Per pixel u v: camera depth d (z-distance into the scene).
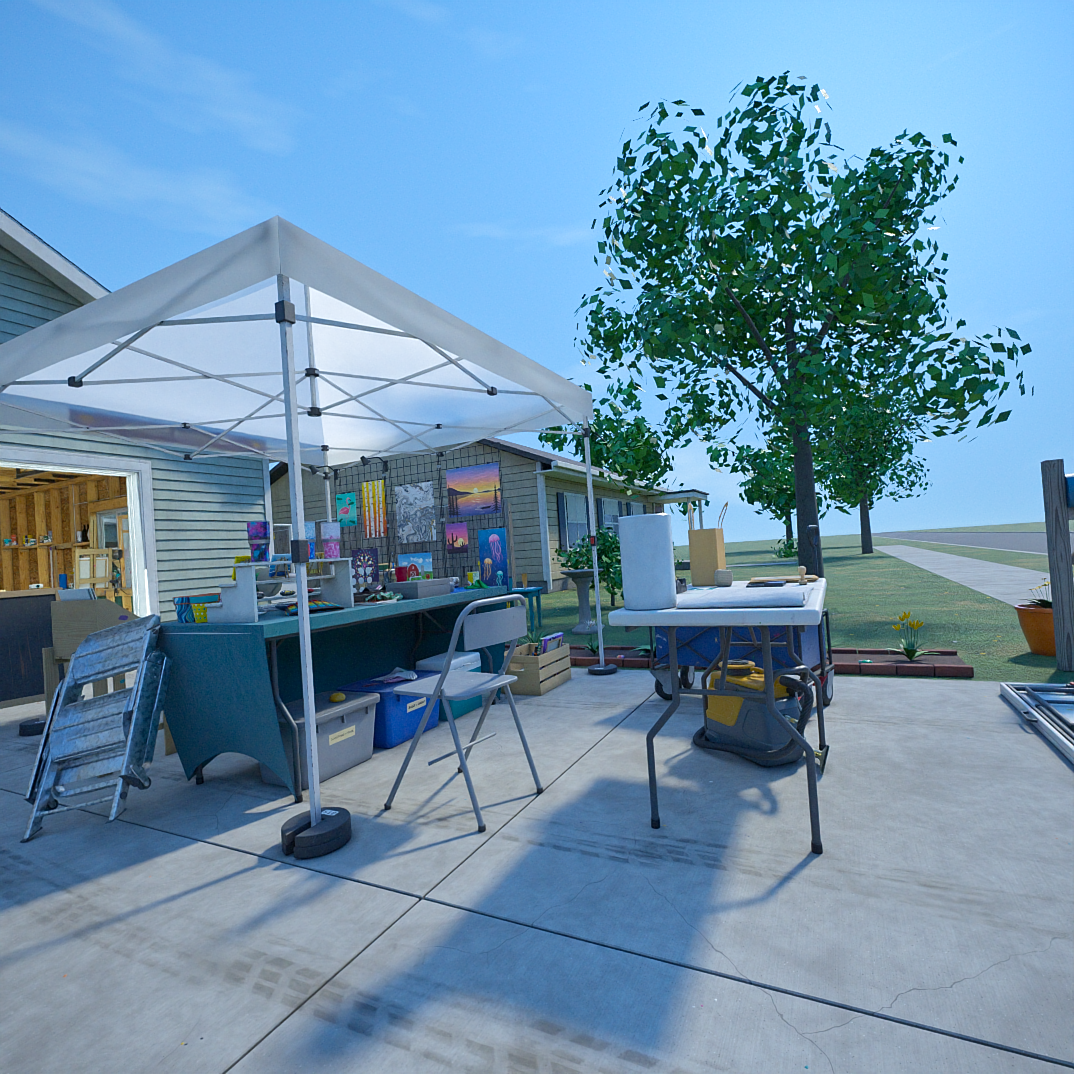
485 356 3.128
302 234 2.063
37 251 5.422
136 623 2.550
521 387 4.497
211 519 7.090
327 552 2.753
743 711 2.475
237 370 4.222
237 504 7.424
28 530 10.736
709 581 2.647
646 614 1.798
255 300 3.858
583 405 4.337
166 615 6.547
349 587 2.814
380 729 2.974
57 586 9.902
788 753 2.200
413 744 2.155
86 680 2.465
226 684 2.371
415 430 5.291
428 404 4.804
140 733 2.231
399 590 3.148
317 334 4.357
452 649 2.046
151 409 4.210
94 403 3.951
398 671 3.392
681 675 3.717
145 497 6.400
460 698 2.071
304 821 2.005
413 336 2.668
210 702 2.454
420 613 3.964
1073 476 3.539
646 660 4.508
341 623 2.557
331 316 4.173
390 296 2.467
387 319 2.442
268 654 2.651
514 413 4.825
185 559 6.786
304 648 2.001
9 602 3.991
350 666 3.572
